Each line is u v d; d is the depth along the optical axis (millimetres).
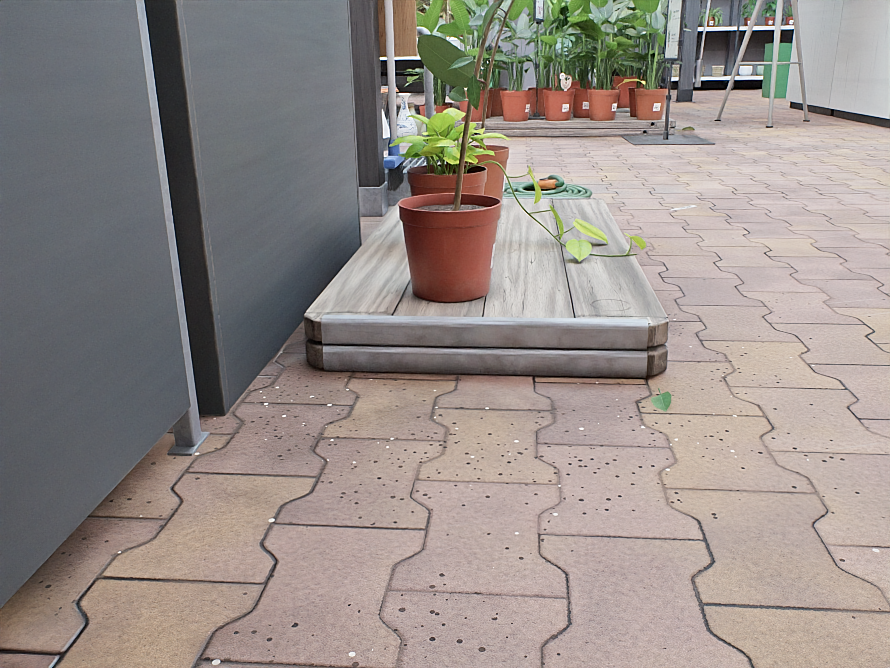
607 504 860
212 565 768
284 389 1172
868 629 669
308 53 1478
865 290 1604
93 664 644
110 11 767
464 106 4677
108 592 731
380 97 2377
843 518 827
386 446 996
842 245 1973
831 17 5655
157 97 949
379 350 1213
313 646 660
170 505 872
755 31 9776
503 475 923
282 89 1322
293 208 1398
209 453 986
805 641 656
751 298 1564
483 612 697
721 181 2966
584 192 2687
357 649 656
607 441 999
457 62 1253
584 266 1485
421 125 4528
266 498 883
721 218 2313
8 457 624
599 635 667
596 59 4589
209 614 700
